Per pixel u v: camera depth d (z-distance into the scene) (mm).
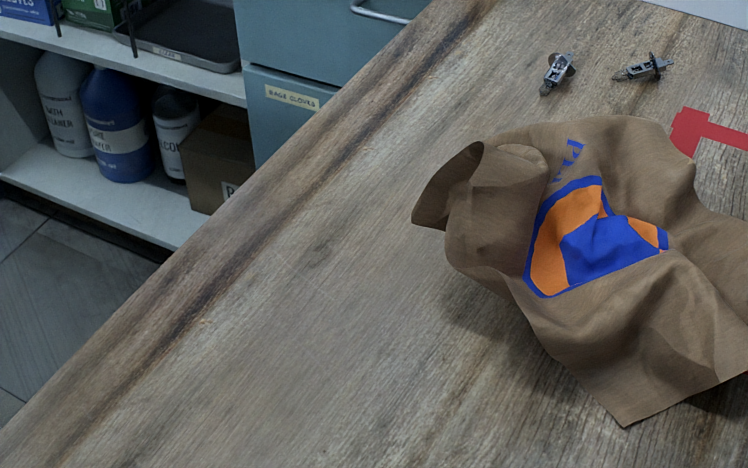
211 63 1385
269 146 1328
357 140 647
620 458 442
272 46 1196
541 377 484
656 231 537
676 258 455
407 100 681
